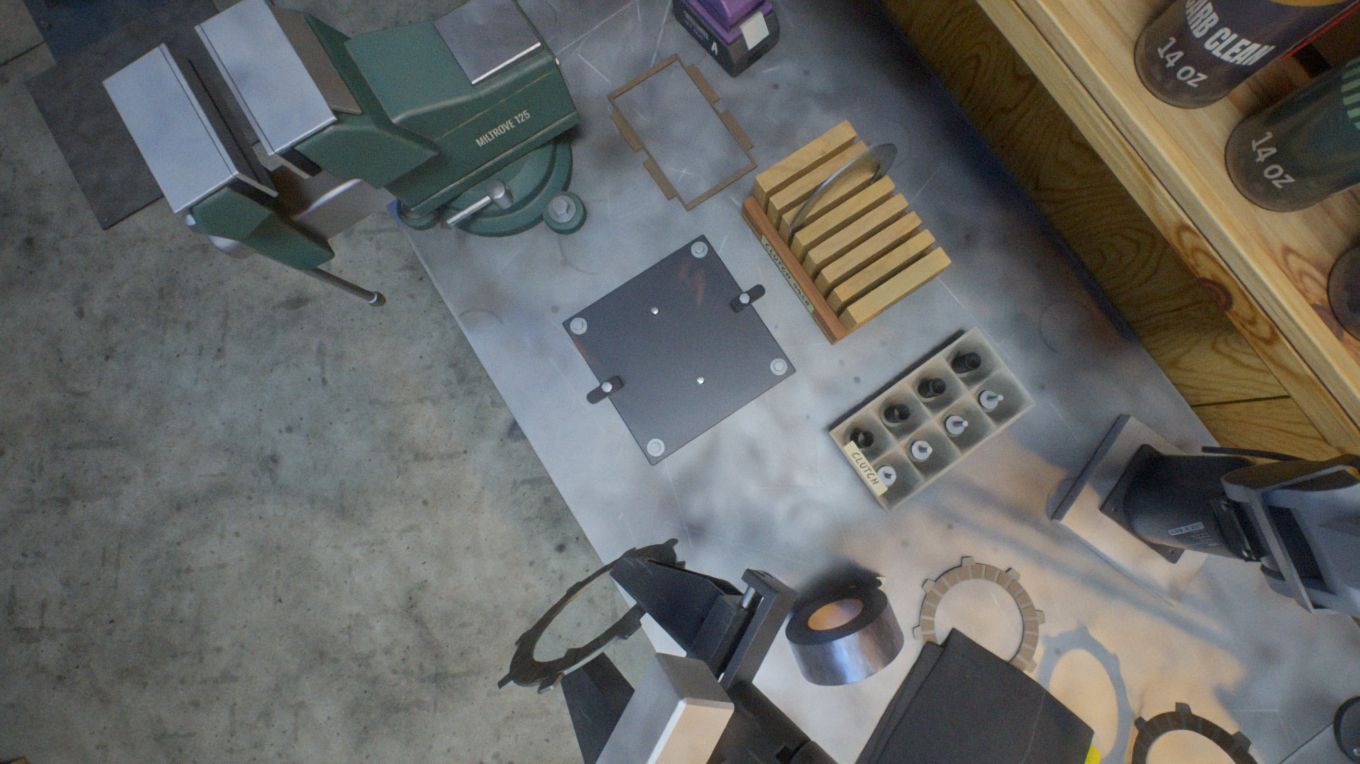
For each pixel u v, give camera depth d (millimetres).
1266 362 287
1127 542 474
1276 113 260
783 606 224
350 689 1321
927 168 534
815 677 395
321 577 1355
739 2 485
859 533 489
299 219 423
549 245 524
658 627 479
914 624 479
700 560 486
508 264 522
